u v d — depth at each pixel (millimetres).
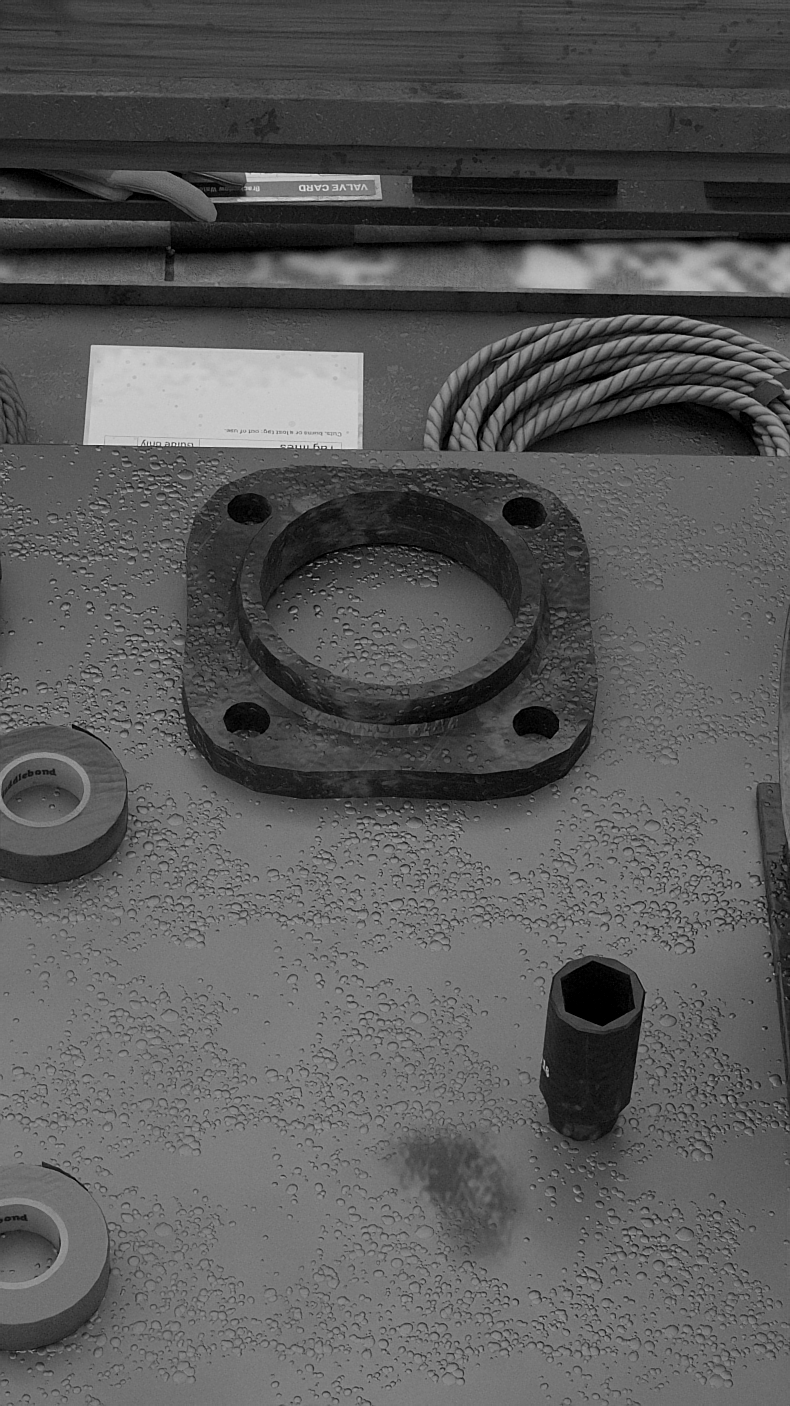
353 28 2387
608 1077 1564
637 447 3009
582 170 2475
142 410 3014
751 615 1812
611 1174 1593
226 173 2512
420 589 1815
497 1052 1633
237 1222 1570
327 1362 1527
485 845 1710
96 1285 1527
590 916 1685
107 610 1798
